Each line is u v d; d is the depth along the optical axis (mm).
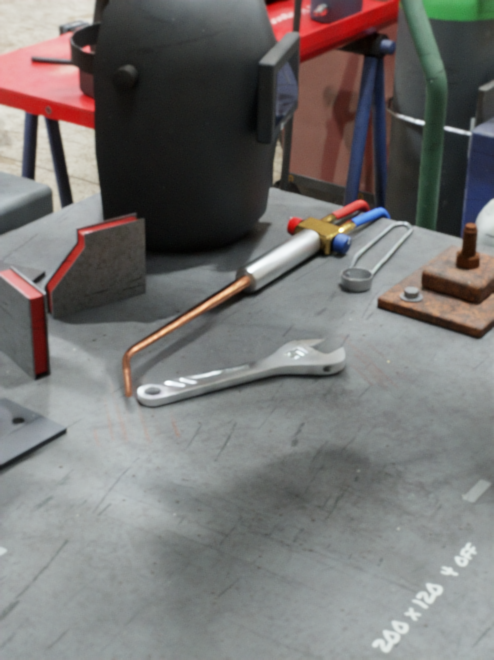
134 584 972
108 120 1411
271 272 1410
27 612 943
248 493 1078
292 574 986
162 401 1195
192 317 1320
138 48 1369
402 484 1093
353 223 1531
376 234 1549
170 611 946
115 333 1320
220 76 1382
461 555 1009
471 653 912
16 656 902
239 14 1385
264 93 1393
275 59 1390
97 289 1362
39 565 990
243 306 1377
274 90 1395
